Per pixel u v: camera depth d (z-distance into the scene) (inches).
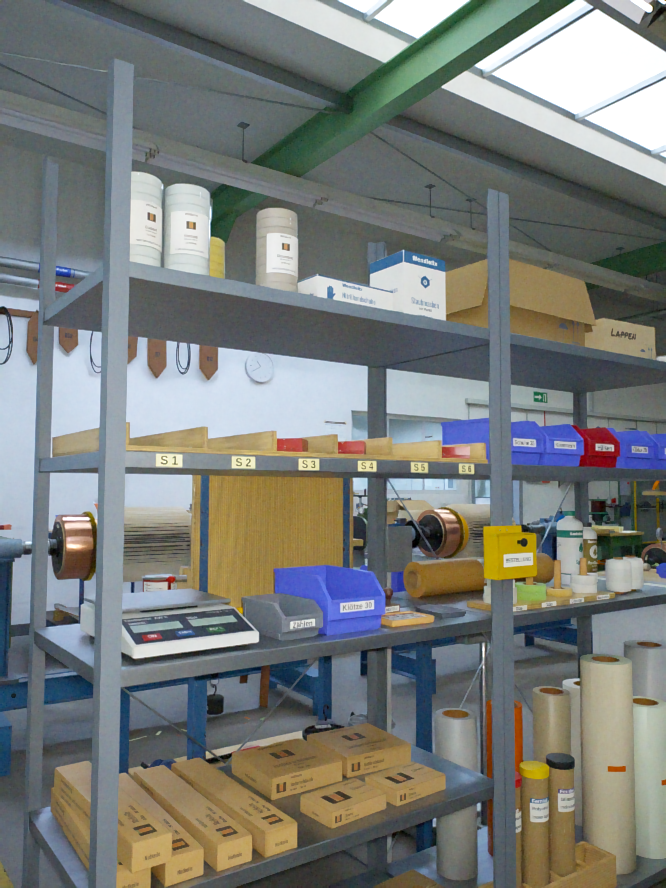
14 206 249.98
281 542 82.78
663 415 475.00
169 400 279.02
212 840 54.77
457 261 372.47
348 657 214.43
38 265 247.32
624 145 265.87
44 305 67.02
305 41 191.53
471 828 83.50
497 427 72.54
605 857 81.37
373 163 262.69
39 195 254.93
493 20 172.54
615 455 85.41
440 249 355.81
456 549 193.10
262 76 199.56
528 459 77.09
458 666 203.86
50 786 120.36
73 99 208.34
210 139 245.15
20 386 248.29
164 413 277.60
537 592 78.43
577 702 97.32
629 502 404.25
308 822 62.12
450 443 80.86
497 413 72.64
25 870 62.91
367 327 67.25
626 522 406.36
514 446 75.15
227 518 79.03
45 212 66.13
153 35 181.70
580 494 111.03
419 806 65.35
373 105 209.37
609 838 84.45
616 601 82.72
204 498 77.37
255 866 55.09
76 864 55.02
